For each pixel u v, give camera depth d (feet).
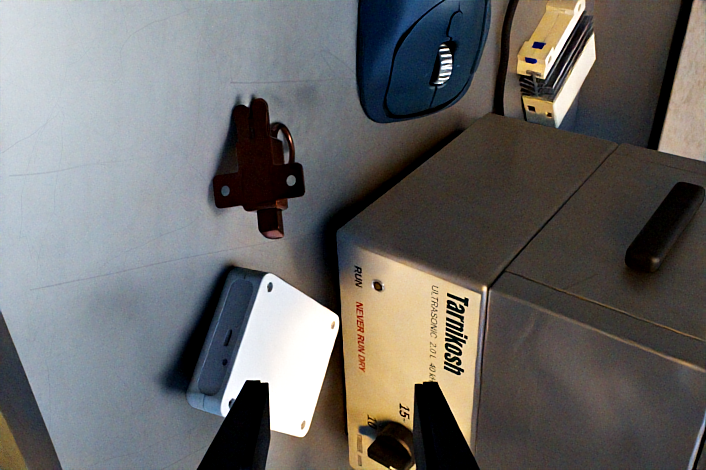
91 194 0.923
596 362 1.127
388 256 1.287
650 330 1.090
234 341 1.123
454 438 0.518
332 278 1.459
